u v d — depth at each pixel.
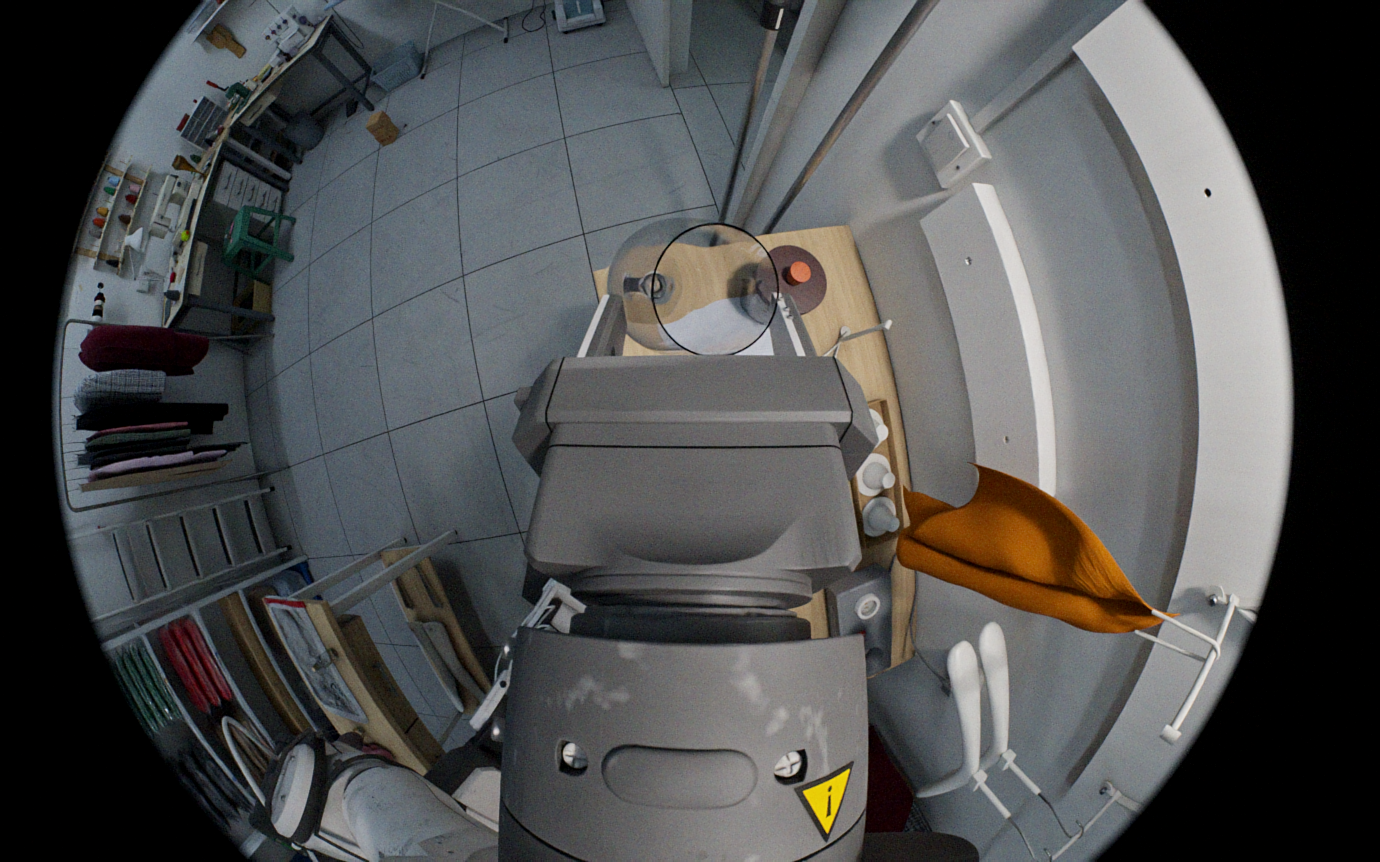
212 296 1.046
